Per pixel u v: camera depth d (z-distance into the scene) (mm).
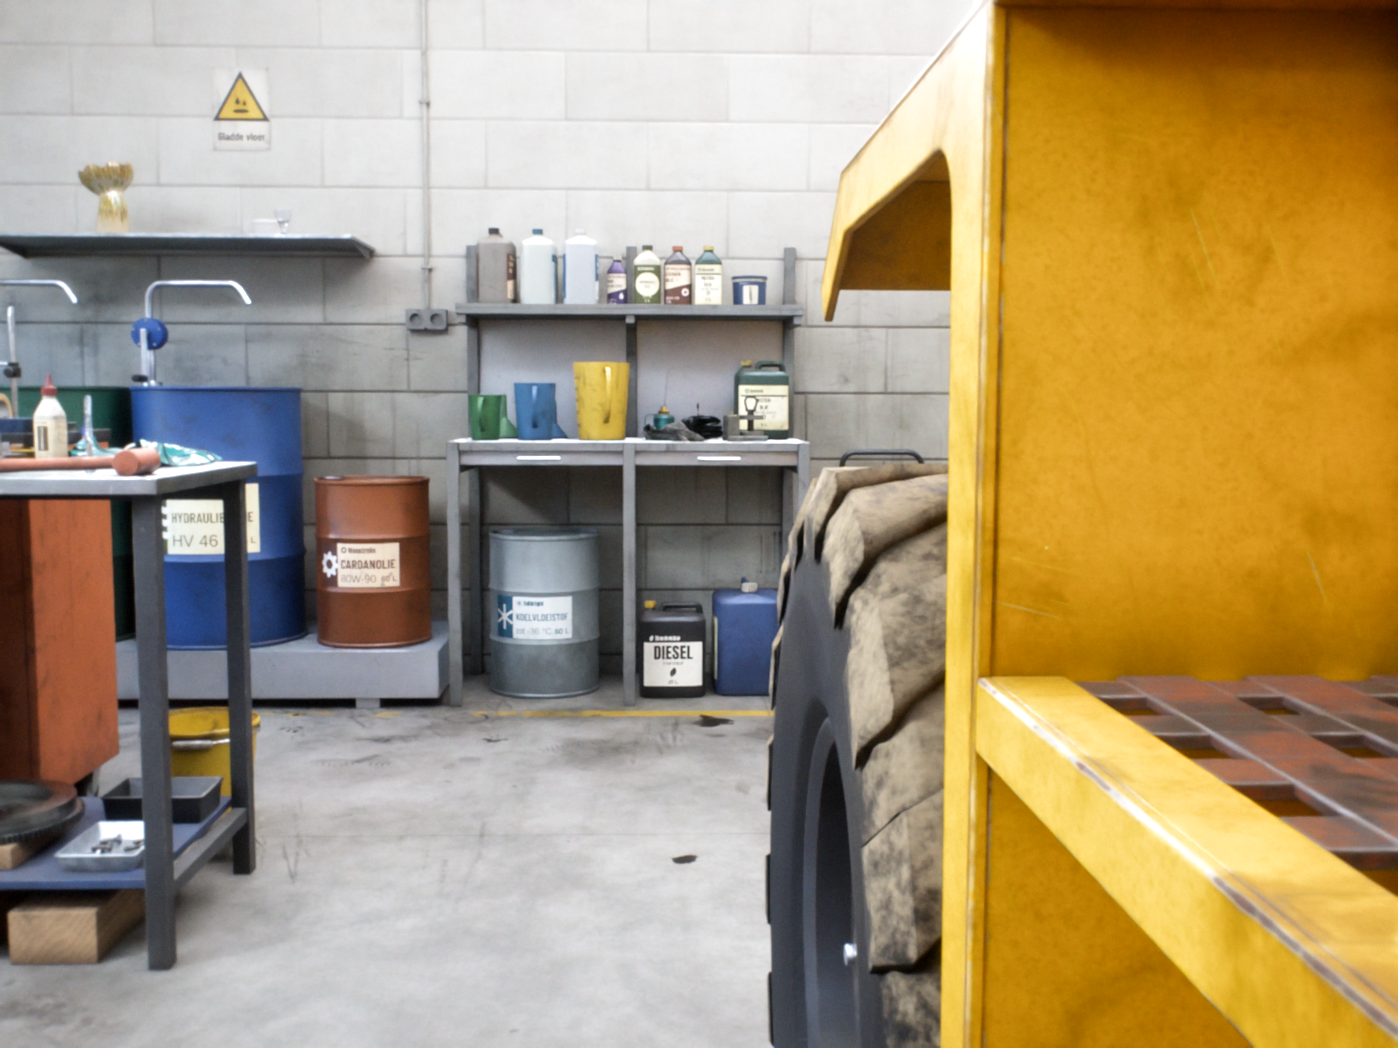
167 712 2431
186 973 2432
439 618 5124
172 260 4971
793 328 5024
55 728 3080
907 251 1105
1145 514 600
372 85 4938
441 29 4928
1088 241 588
